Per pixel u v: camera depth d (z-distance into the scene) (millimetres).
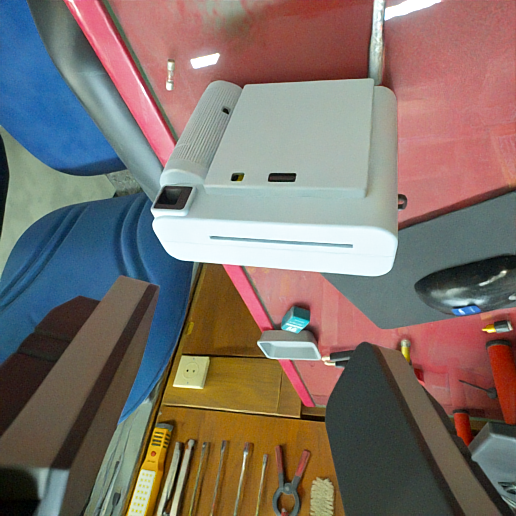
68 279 664
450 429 59
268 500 771
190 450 865
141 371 523
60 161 809
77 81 335
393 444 53
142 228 632
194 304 1175
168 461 880
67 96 679
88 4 221
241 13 210
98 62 325
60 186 1265
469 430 685
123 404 62
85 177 1378
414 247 345
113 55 243
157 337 535
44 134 753
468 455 55
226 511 781
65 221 749
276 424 861
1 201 794
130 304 55
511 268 326
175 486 841
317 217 168
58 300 655
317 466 784
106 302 54
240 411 902
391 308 441
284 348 585
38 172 1182
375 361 64
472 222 308
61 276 673
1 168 800
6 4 569
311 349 569
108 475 898
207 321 1096
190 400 955
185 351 1054
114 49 240
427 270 370
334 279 410
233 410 907
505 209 291
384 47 206
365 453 59
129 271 605
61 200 1267
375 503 53
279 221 171
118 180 1494
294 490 754
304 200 176
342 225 163
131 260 610
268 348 579
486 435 403
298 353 574
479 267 341
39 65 635
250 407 899
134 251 621
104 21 227
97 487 888
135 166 405
